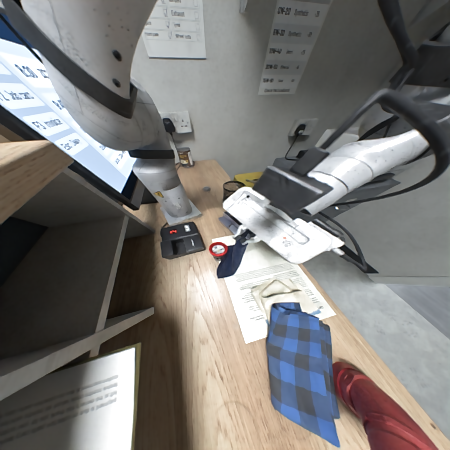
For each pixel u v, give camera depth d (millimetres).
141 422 160
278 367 184
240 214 214
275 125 673
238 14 358
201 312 238
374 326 733
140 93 150
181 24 350
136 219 289
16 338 131
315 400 165
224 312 238
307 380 177
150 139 191
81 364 109
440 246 601
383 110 114
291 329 201
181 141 636
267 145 775
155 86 446
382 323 742
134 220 285
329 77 539
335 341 209
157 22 339
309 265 989
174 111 520
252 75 478
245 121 620
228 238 355
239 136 682
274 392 167
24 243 200
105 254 197
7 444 86
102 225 240
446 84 91
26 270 180
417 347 672
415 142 103
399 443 109
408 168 616
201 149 699
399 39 82
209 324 226
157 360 196
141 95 151
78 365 108
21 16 84
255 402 169
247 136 693
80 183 172
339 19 407
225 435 153
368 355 198
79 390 101
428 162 561
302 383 175
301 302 231
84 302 152
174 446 149
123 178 302
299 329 203
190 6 330
